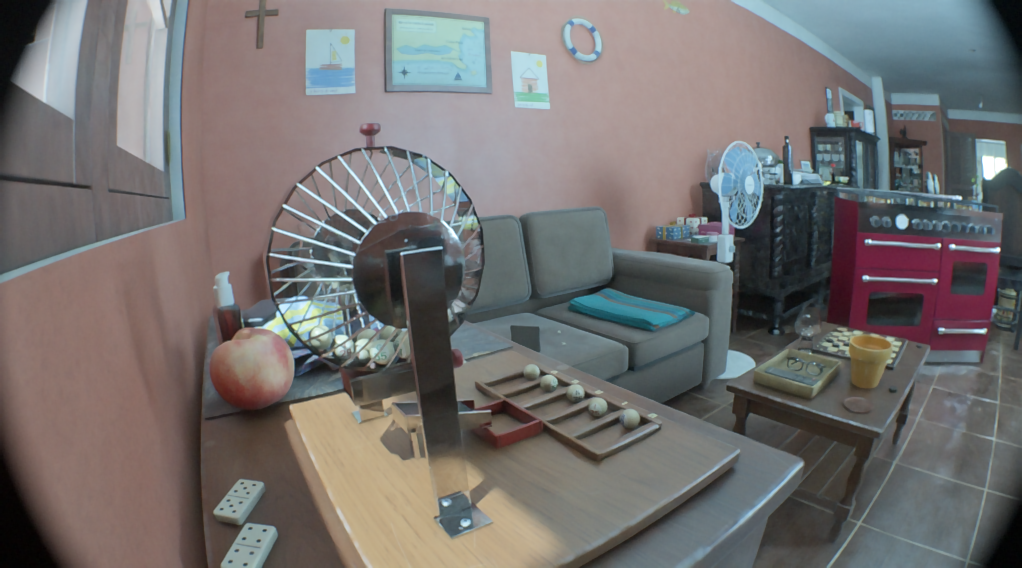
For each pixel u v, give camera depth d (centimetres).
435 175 31.8
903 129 625.1
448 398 25.2
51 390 11.7
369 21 178.3
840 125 393.8
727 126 328.1
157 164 68.3
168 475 27.0
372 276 23.8
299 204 177.2
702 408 196.8
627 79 264.5
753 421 179.4
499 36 214.3
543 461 32.3
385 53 184.2
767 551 105.7
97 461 14.5
